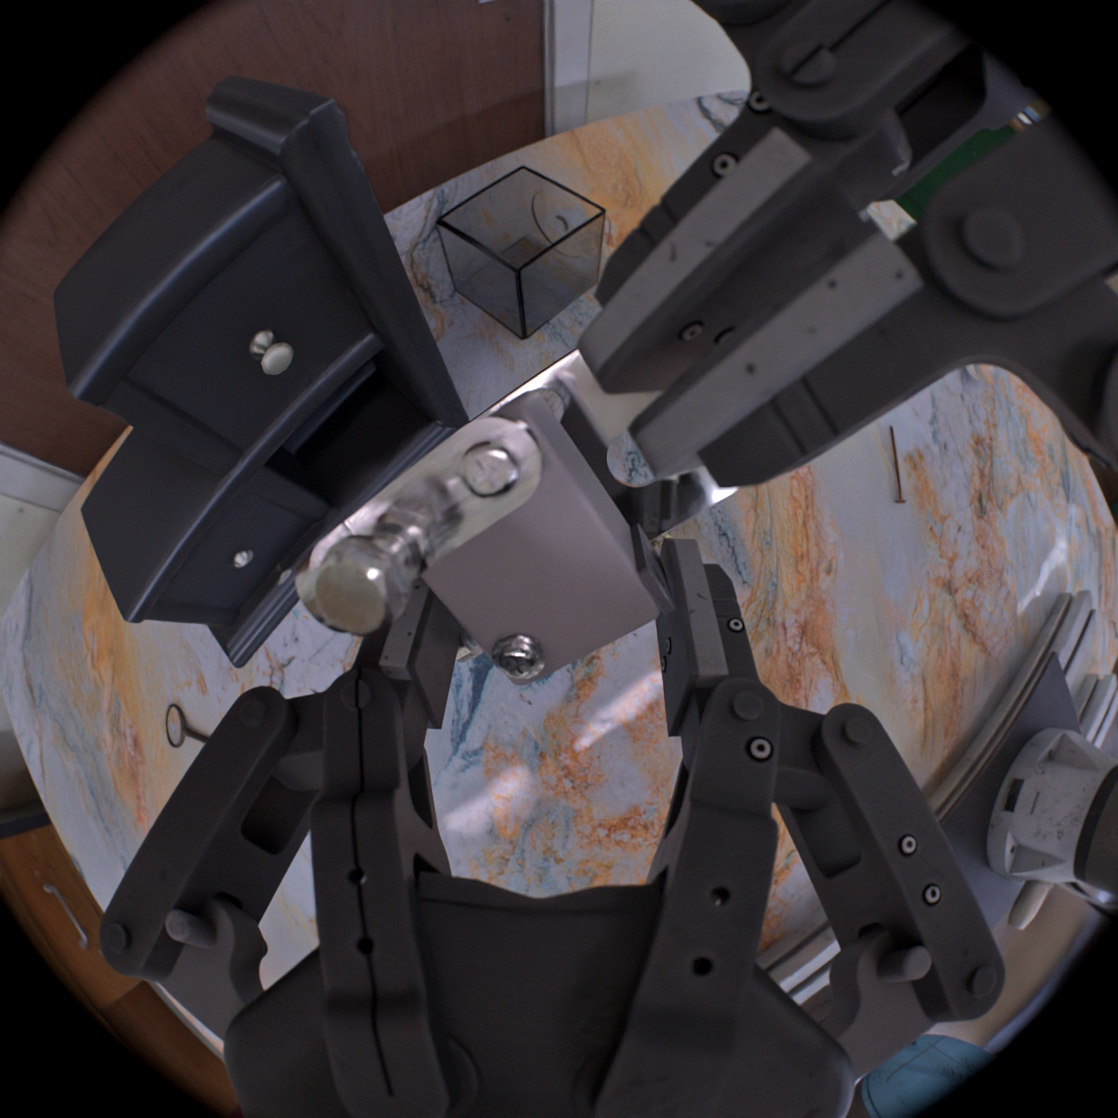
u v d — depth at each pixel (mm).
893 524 303
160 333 107
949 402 321
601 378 55
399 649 79
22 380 248
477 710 282
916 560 300
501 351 317
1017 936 904
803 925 254
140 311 93
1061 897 918
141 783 263
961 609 295
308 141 85
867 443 312
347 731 66
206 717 275
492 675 285
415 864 60
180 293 101
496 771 277
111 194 202
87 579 287
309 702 74
